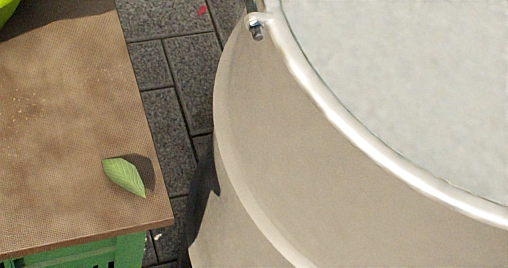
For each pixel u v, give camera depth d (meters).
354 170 0.598
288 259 0.748
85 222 0.765
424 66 0.628
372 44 0.630
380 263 0.675
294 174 0.673
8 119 0.806
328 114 0.567
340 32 0.630
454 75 0.628
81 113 0.825
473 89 0.625
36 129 0.806
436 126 0.600
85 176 0.789
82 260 0.850
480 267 0.627
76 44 0.868
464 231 0.584
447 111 0.609
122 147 0.813
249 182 0.765
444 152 0.589
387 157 0.554
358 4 0.649
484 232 0.577
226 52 0.855
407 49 0.634
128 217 0.775
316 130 0.607
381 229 0.632
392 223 0.617
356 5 0.648
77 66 0.854
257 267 0.847
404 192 0.578
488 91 0.626
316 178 0.646
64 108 0.824
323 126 0.596
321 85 0.576
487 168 0.588
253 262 0.850
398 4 0.657
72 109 0.826
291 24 0.626
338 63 0.614
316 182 0.650
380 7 0.652
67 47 0.864
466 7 0.669
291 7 0.635
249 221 0.807
